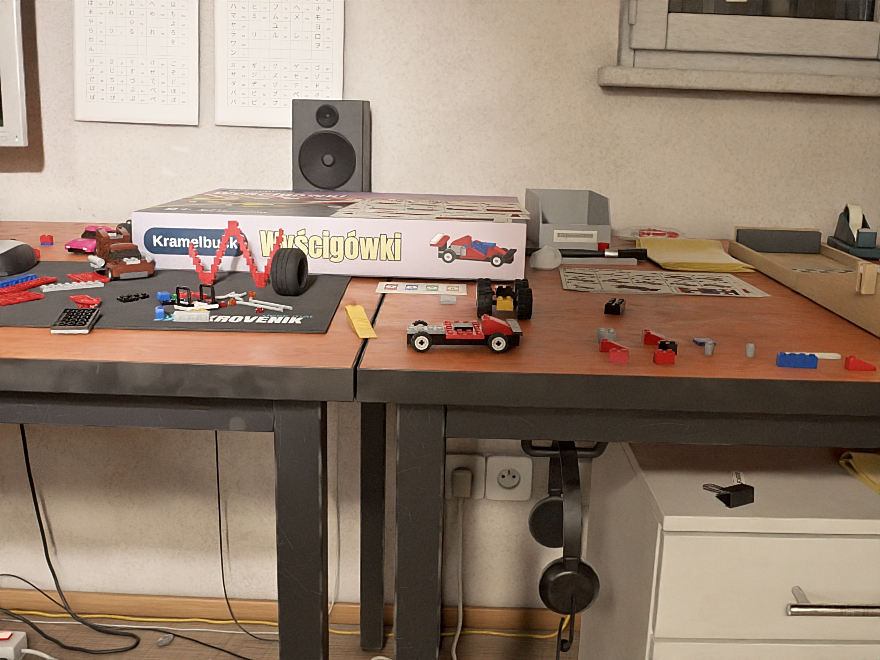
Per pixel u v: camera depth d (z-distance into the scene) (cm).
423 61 153.0
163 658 162.3
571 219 153.0
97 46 151.8
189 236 110.1
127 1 149.9
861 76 148.2
